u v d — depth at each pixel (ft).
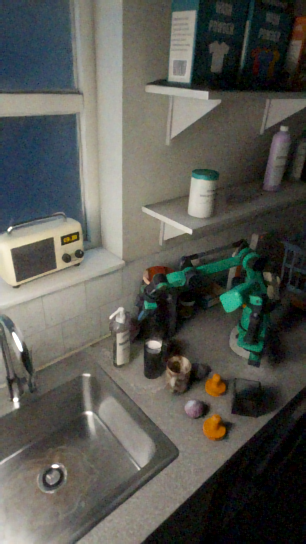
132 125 3.300
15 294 3.253
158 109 3.416
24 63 2.941
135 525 2.571
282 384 3.824
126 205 3.677
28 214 3.551
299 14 4.152
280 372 3.977
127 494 2.741
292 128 5.117
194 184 3.473
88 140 3.528
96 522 2.562
